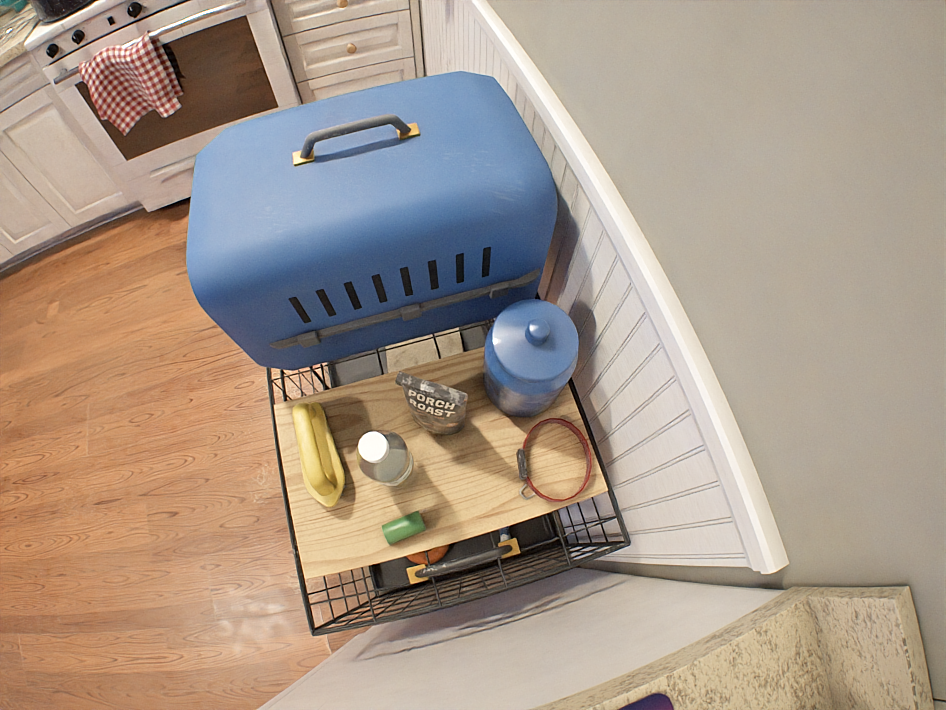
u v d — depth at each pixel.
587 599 0.665
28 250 1.566
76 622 0.998
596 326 0.662
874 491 0.232
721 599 0.395
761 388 0.343
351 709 0.397
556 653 0.433
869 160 0.191
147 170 1.401
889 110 0.166
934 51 0.125
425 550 0.629
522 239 0.567
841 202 0.221
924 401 0.187
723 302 0.371
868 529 0.238
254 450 1.251
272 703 0.454
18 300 1.497
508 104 0.595
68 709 0.868
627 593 0.603
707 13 0.271
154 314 1.447
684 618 0.389
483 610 0.883
